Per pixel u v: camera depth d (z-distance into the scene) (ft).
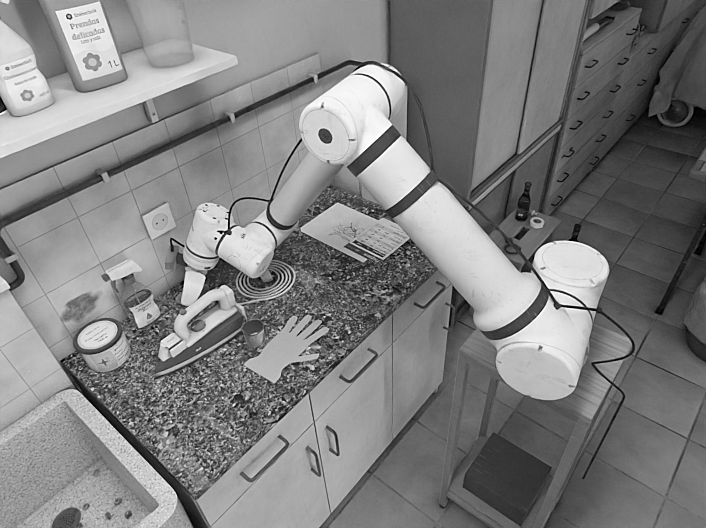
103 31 3.263
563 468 4.322
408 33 6.068
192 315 4.331
